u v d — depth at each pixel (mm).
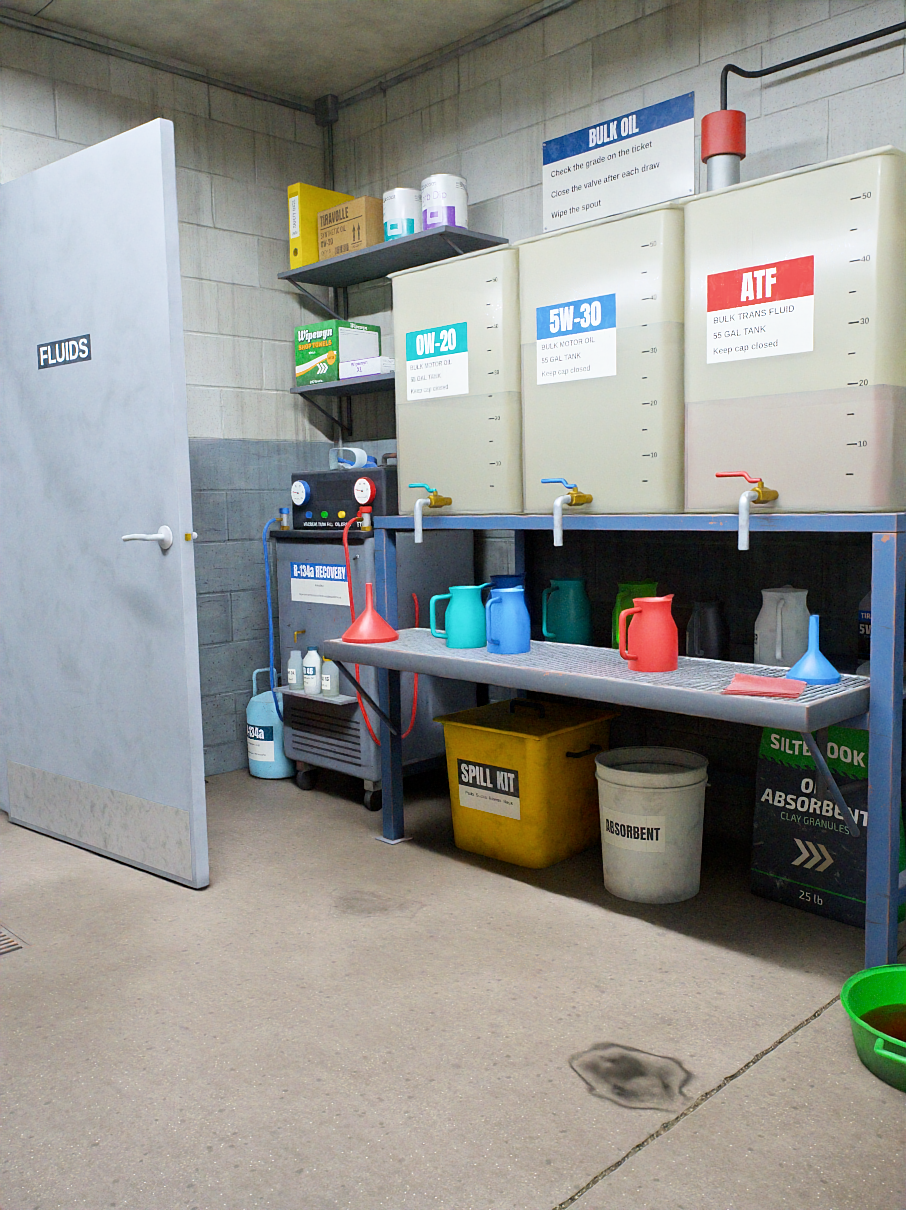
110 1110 1893
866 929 2218
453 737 3204
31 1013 2263
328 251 4008
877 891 2193
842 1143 1749
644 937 2578
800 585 3034
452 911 2767
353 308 4358
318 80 4137
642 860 2779
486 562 3933
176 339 2804
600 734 3206
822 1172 1676
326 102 4289
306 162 4349
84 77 3677
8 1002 2315
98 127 3722
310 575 3730
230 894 2923
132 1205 1635
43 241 3141
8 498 3418
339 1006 2262
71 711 3288
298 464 4408
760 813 2799
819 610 2999
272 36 3737
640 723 3492
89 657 3191
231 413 4168
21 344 3277
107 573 3085
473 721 3176
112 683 3123
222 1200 1642
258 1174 1703
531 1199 1628
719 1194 1629
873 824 2187
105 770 3193
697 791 2785
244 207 4155
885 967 2156
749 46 3004
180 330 2813
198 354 4050
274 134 4233
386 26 3678
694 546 3278
